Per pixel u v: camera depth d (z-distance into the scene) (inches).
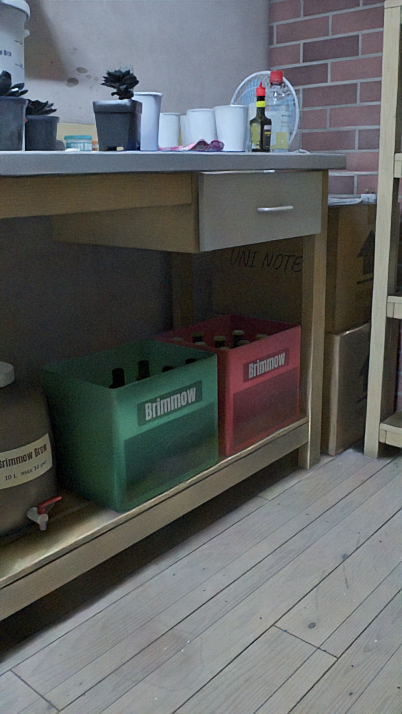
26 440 47.16
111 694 42.34
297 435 70.76
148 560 57.30
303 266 68.39
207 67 82.04
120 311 77.77
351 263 73.98
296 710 40.70
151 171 45.83
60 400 53.86
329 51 84.96
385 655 45.19
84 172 41.43
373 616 49.29
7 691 42.65
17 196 39.90
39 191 41.04
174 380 54.01
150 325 82.03
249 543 59.59
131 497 52.39
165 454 54.70
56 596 52.54
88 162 41.53
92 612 50.53
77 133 67.82
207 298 89.62
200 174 51.49
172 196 50.15
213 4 80.93
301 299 75.80
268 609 50.47
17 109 41.12
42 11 63.06
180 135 79.34
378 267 70.48
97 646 46.80
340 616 49.42
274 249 76.89
